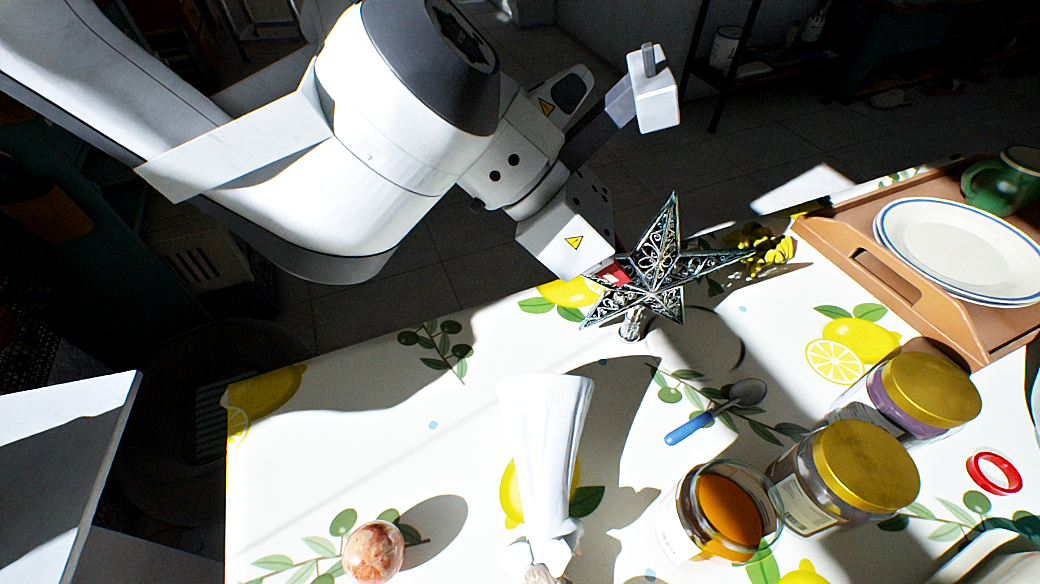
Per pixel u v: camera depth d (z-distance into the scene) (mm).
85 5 200
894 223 595
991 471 412
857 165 2056
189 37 2484
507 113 298
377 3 199
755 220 649
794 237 625
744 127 2289
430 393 476
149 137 209
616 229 1789
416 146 213
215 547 1057
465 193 1959
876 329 520
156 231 1213
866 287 556
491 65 234
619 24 2616
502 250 1720
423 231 1800
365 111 202
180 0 2387
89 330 1233
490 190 327
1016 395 462
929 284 487
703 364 493
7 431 473
